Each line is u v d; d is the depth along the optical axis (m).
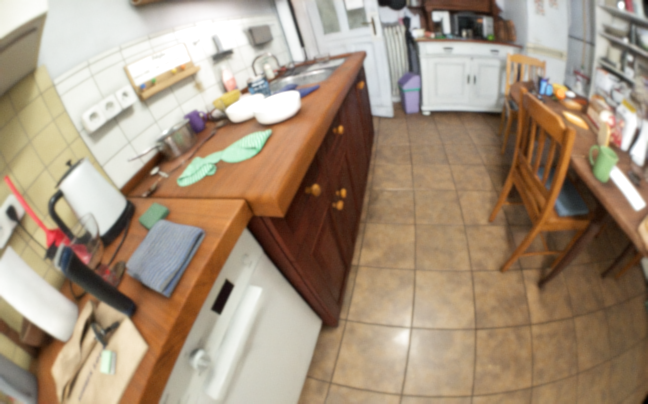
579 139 0.458
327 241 0.751
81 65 0.358
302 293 0.698
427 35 1.764
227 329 0.378
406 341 0.850
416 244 1.219
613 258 0.533
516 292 0.801
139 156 0.557
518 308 0.740
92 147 0.474
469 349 0.715
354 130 1.164
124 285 0.292
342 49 2.221
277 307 0.563
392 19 2.052
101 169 0.516
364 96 1.544
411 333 0.872
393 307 0.993
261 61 1.356
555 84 0.798
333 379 0.802
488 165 1.506
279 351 0.560
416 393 0.658
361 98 1.405
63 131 0.360
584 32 0.643
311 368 0.862
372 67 2.173
